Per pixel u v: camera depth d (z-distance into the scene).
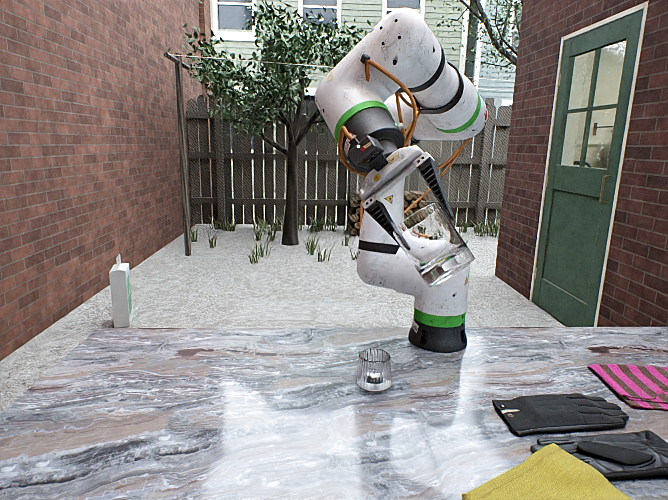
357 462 0.758
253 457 0.765
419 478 0.725
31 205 2.870
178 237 5.994
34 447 0.777
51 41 3.070
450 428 0.855
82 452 0.767
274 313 3.407
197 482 0.706
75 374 1.020
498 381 1.030
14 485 0.692
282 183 6.664
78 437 0.806
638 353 1.188
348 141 0.746
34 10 2.879
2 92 2.591
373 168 0.718
